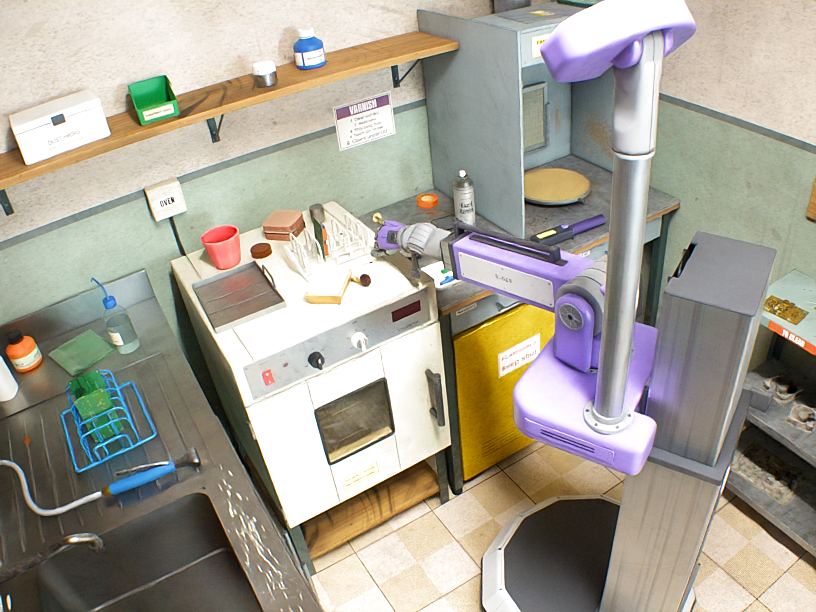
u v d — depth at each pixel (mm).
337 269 1716
